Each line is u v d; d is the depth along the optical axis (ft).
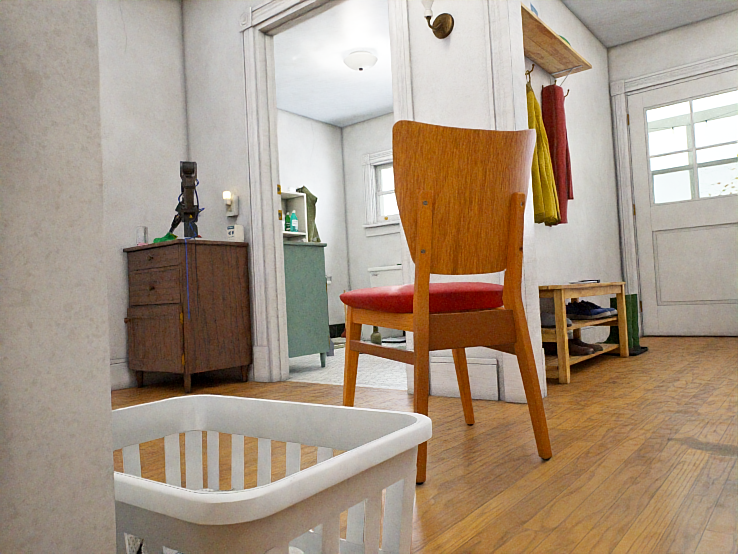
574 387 8.303
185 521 1.916
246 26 10.737
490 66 7.646
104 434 1.759
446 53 8.141
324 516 2.146
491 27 7.638
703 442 5.191
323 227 20.840
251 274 10.816
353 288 21.660
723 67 14.103
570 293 9.051
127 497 2.025
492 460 4.981
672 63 14.857
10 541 1.542
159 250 10.044
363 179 21.256
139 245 10.408
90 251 1.761
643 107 15.300
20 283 1.602
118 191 10.826
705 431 5.559
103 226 1.798
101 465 1.746
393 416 2.955
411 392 8.440
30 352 1.611
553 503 3.925
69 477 1.671
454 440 5.712
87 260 1.752
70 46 1.753
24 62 1.646
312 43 14.593
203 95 11.731
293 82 17.152
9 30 1.620
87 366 1.732
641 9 13.690
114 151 10.813
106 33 10.836
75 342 1.709
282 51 14.971
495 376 7.625
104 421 1.762
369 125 21.141
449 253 4.704
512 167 4.826
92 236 1.769
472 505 3.966
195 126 11.909
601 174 14.718
